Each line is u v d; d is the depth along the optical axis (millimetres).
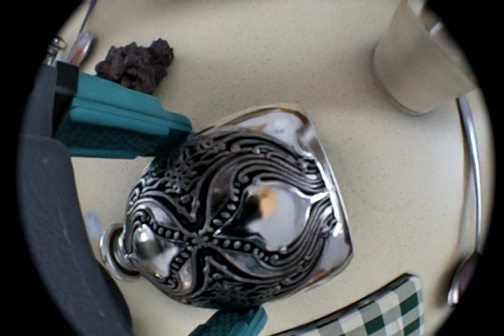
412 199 111
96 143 68
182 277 84
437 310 100
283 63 125
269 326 119
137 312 132
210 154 85
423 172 111
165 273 85
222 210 81
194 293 85
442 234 106
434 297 102
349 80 119
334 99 120
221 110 128
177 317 127
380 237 113
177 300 91
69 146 57
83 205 141
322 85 121
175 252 83
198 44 133
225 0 132
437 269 104
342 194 118
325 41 122
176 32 136
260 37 127
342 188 118
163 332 128
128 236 93
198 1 136
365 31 118
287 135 83
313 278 81
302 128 85
